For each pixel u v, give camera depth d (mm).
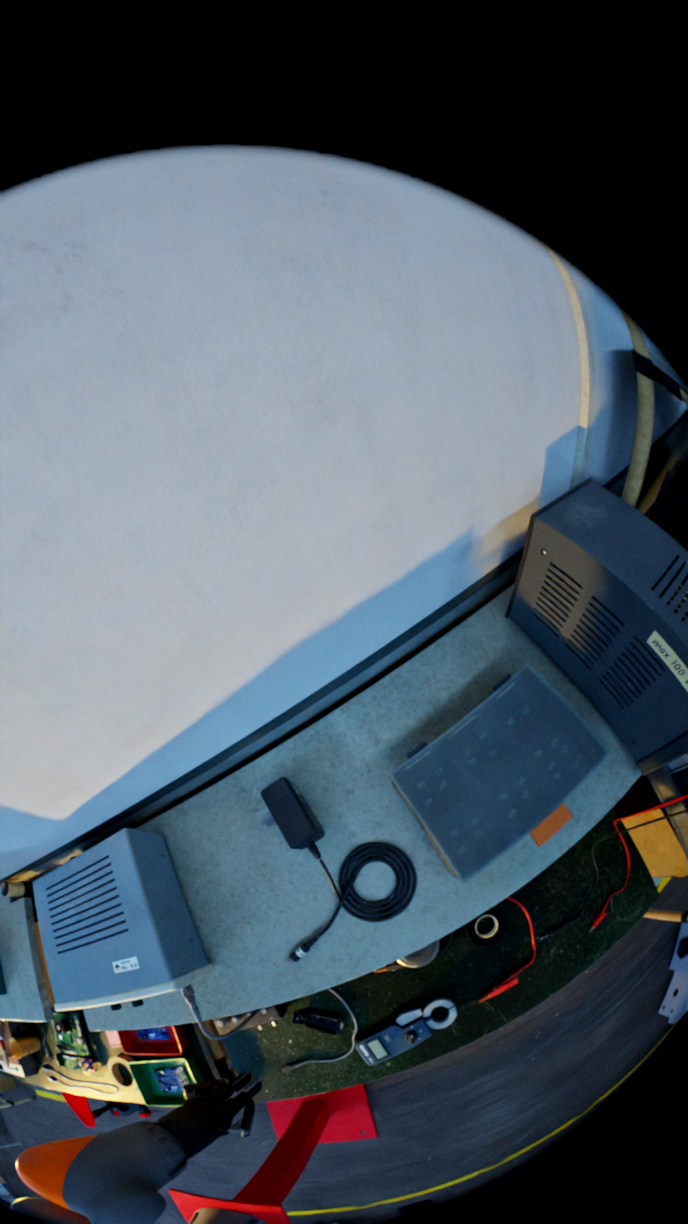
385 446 176
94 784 362
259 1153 617
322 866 295
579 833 198
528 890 384
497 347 115
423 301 93
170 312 90
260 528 202
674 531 177
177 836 414
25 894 475
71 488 143
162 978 254
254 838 365
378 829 306
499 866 230
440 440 179
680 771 296
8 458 118
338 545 232
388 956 242
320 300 95
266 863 345
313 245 67
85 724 282
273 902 321
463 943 402
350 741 362
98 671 244
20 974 383
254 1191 257
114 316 85
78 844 482
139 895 308
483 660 319
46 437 119
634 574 131
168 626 237
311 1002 469
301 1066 403
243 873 352
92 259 58
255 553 215
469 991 353
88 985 281
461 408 159
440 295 88
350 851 309
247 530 200
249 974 291
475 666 321
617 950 471
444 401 153
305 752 383
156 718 312
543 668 277
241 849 366
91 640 221
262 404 140
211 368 118
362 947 258
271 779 389
